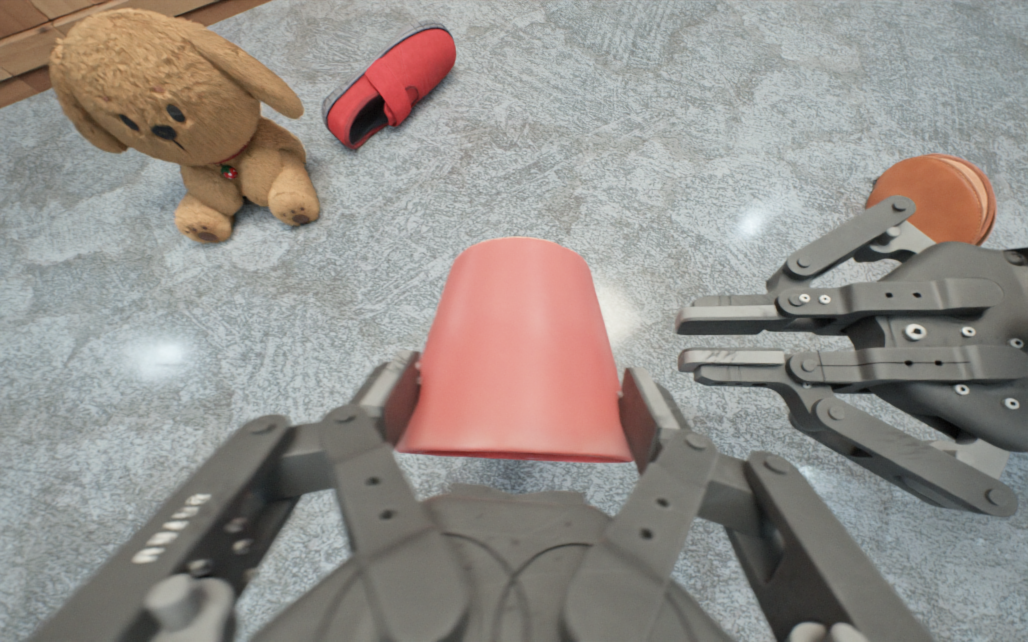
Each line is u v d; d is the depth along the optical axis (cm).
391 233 41.5
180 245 42.2
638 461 11.8
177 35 29.4
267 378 36.4
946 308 13.5
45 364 37.9
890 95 45.2
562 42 50.9
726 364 15.5
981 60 46.5
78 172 46.7
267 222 42.8
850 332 16.2
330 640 5.4
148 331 38.7
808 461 31.8
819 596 6.8
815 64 47.5
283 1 56.8
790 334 35.6
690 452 9.5
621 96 47.1
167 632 5.9
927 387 13.4
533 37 51.5
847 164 42.0
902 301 14.0
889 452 12.9
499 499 7.9
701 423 33.2
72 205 44.9
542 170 43.6
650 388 12.3
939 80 45.7
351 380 36.0
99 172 46.5
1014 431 12.5
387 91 41.7
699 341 35.8
